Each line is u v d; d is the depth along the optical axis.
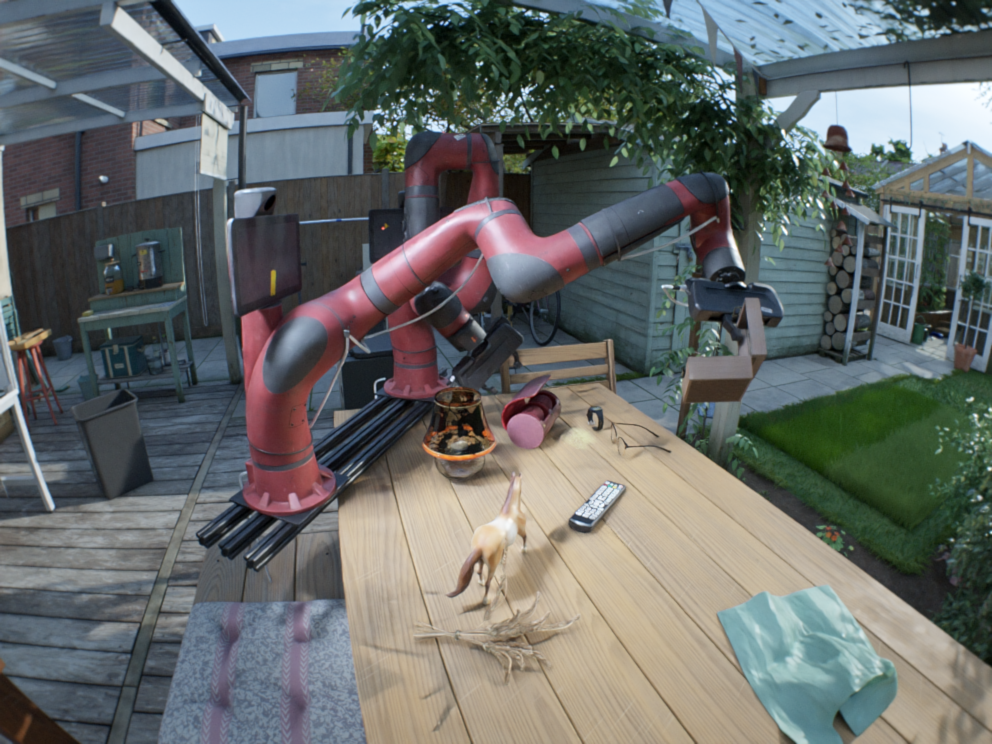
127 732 0.836
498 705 0.522
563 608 0.704
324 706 0.690
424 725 0.486
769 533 0.843
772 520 0.883
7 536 1.450
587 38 1.598
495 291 1.395
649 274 3.765
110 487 1.954
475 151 1.185
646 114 1.772
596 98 1.814
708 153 1.883
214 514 2.013
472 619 0.681
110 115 2.713
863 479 2.130
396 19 1.210
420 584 0.757
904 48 1.112
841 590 0.646
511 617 0.641
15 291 4.023
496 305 3.901
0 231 2.597
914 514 1.758
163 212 4.583
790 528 0.847
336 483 0.987
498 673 0.577
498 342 1.214
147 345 4.894
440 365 4.263
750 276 2.137
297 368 0.802
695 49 1.684
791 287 4.328
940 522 1.709
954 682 0.384
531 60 1.677
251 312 0.755
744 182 1.954
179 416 3.057
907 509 1.819
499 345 1.216
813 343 4.688
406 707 0.512
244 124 3.157
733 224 1.989
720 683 0.521
